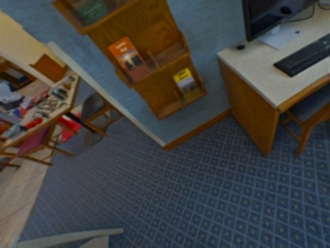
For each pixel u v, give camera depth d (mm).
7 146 1350
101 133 1893
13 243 677
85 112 1696
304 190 983
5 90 1330
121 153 1761
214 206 1121
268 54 852
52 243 791
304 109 857
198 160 1400
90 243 1085
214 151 1399
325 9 916
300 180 1024
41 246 754
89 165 1820
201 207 1147
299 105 882
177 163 1452
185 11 775
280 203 988
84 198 1553
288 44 845
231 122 1518
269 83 731
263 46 909
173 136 1463
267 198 1033
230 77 1028
